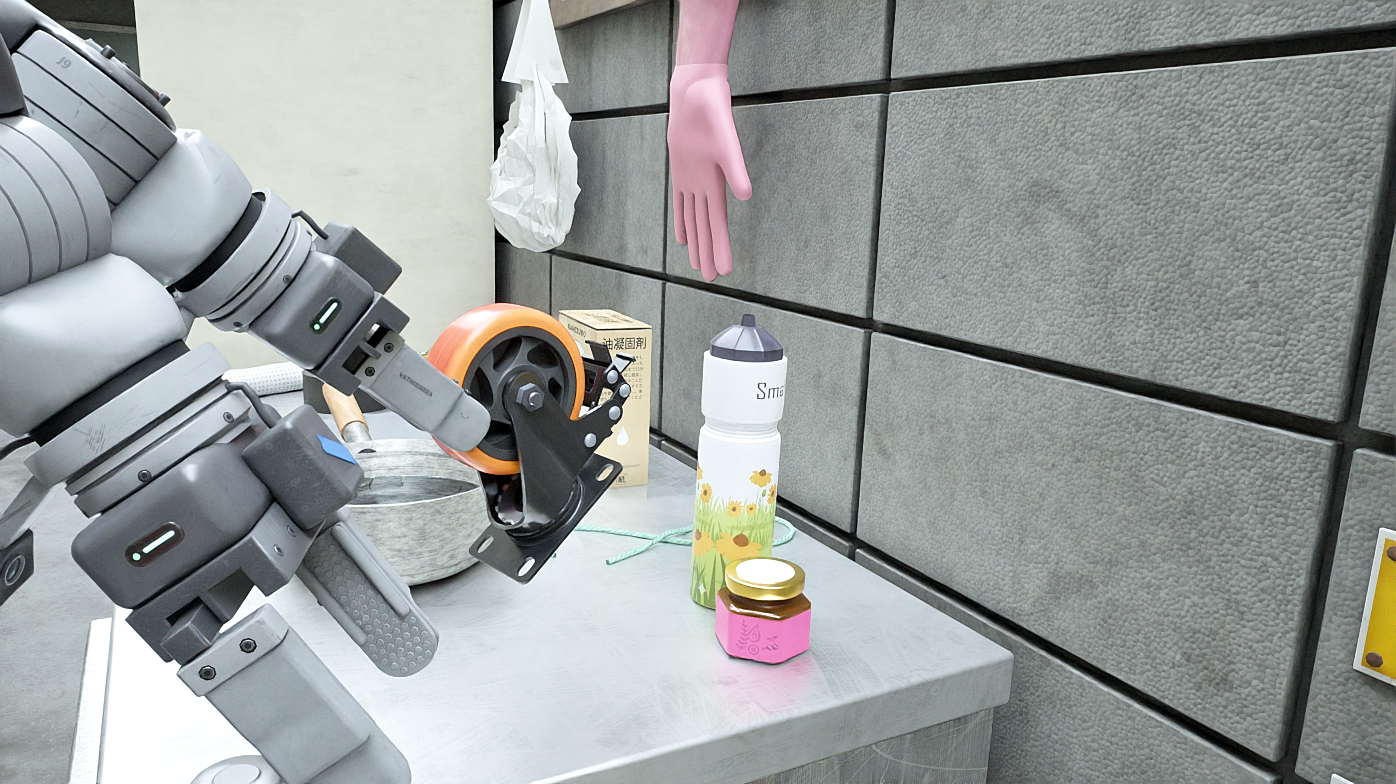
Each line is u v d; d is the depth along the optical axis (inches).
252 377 52.78
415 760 21.16
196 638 11.85
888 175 31.98
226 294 17.19
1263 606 21.83
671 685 24.70
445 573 29.72
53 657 87.53
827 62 34.43
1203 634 23.17
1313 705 21.00
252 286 17.43
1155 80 23.26
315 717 12.35
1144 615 24.57
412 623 16.67
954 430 30.10
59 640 90.64
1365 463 19.74
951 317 29.87
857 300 33.88
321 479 13.44
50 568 106.36
